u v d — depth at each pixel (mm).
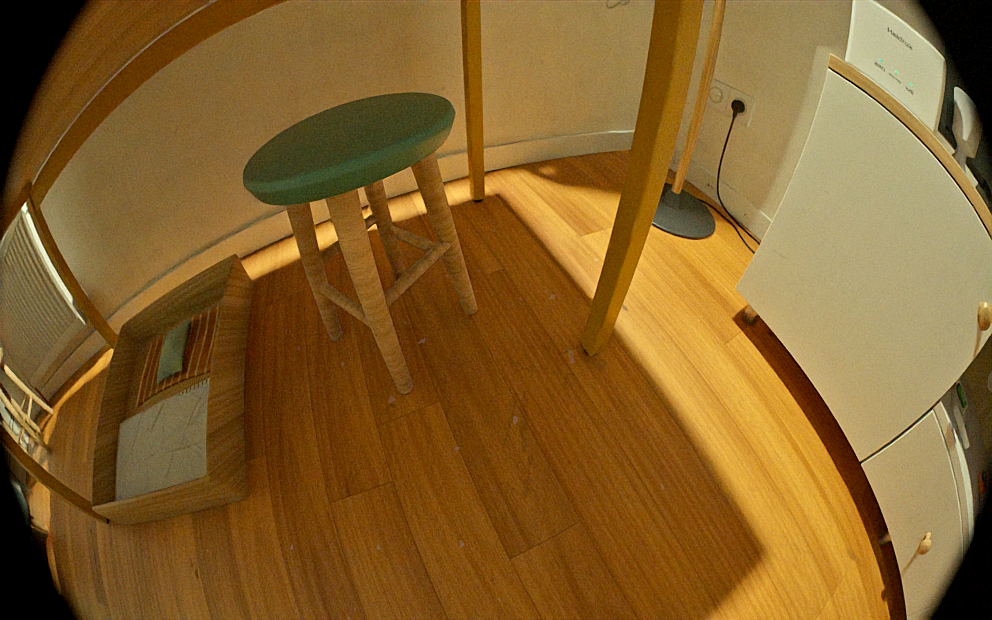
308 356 478
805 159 278
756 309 455
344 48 467
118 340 373
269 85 437
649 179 258
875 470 222
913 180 115
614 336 506
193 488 248
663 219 705
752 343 492
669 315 533
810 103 398
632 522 331
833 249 282
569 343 498
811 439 361
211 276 508
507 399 441
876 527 208
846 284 273
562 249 637
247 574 253
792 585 222
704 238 685
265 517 312
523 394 445
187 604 180
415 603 272
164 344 432
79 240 264
